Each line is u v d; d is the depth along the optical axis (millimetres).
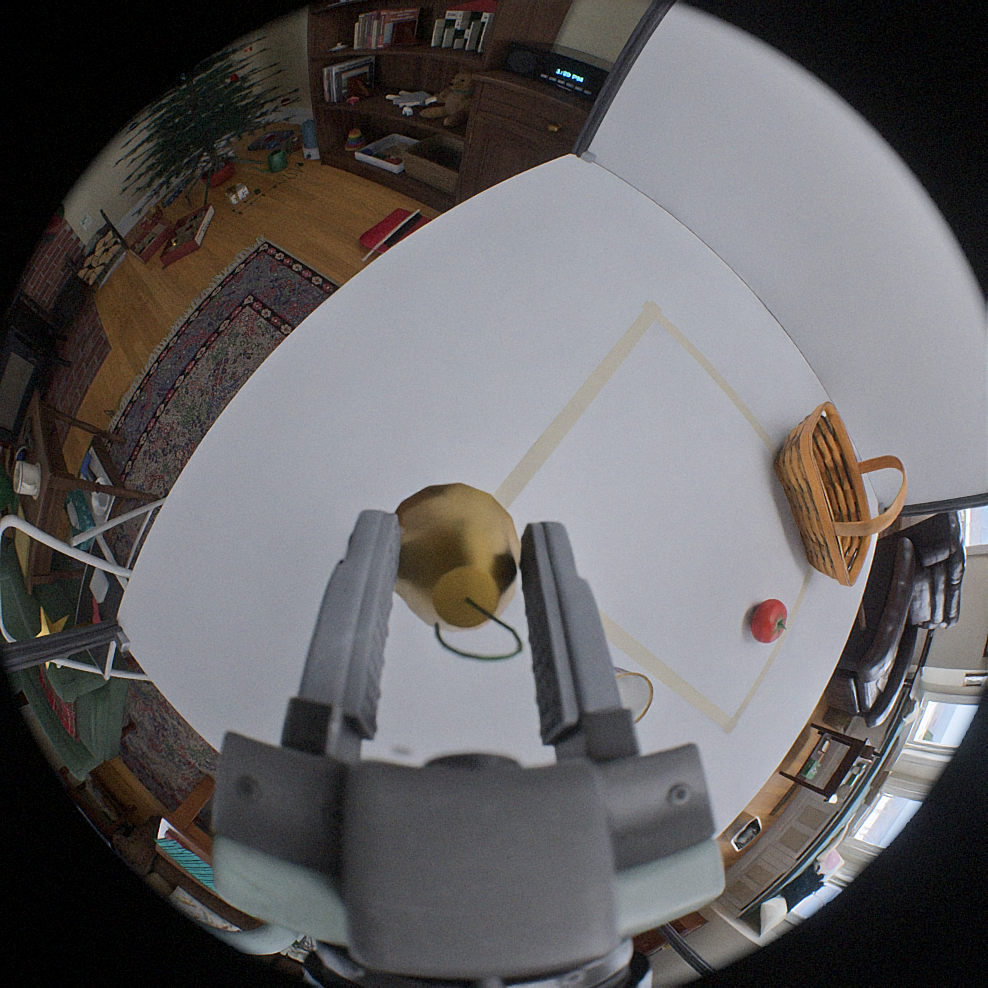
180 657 258
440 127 756
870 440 431
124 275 871
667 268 412
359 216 1139
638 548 357
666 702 348
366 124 1048
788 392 435
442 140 1024
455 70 621
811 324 398
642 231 414
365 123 1036
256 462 300
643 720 341
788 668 391
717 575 374
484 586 84
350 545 84
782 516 405
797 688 394
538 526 99
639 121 294
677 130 272
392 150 1067
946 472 251
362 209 1144
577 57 339
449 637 317
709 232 416
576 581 83
